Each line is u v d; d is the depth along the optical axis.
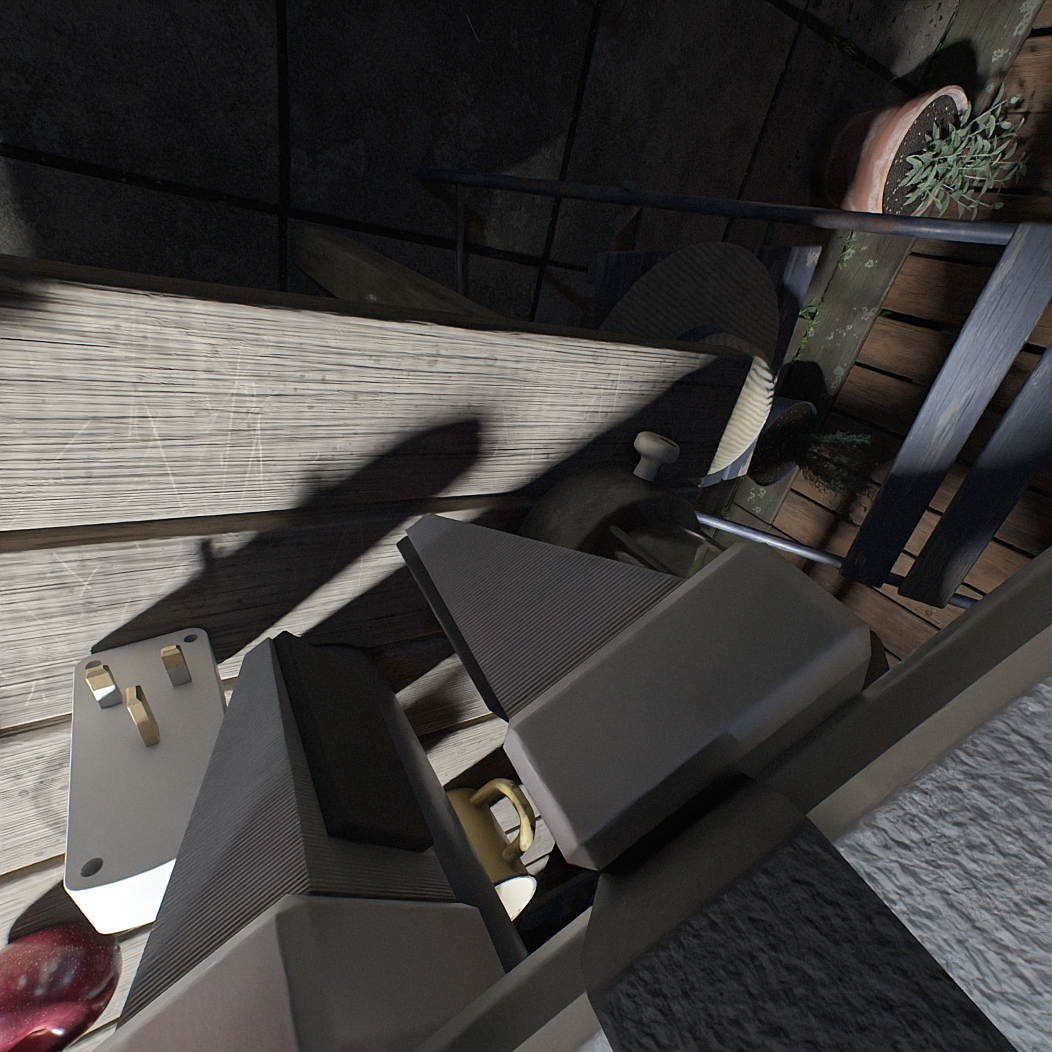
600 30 0.875
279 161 0.756
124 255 0.724
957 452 0.658
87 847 0.167
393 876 0.056
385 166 0.819
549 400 0.277
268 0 0.674
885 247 1.368
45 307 0.163
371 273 0.570
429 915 0.055
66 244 0.692
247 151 0.732
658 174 1.055
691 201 0.677
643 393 0.308
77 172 0.670
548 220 0.991
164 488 0.205
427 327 0.225
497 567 0.056
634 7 0.884
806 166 1.231
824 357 1.513
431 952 0.051
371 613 0.290
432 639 0.330
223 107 0.700
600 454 0.316
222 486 0.216
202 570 0.230
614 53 0.902
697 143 1.064
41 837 0.259
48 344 0.168
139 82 0.655
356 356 0.216
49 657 0.217
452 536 0.062
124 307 0.172
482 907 0.197
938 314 1.299
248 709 0.060
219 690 0.216
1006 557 1.246
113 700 0.205
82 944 0.275
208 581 0.234
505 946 0.189
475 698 0.378
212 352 0.190
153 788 0.182
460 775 0.421
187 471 0.206
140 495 0.203
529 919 1.906
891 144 1.078
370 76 0.757
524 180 0.763
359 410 0.228
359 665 0.279
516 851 0.381
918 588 0.753
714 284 0.657
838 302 1.468
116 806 0.177
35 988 0.257
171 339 0.182
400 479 0.256
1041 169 1.142
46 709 0.227
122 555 0.210
